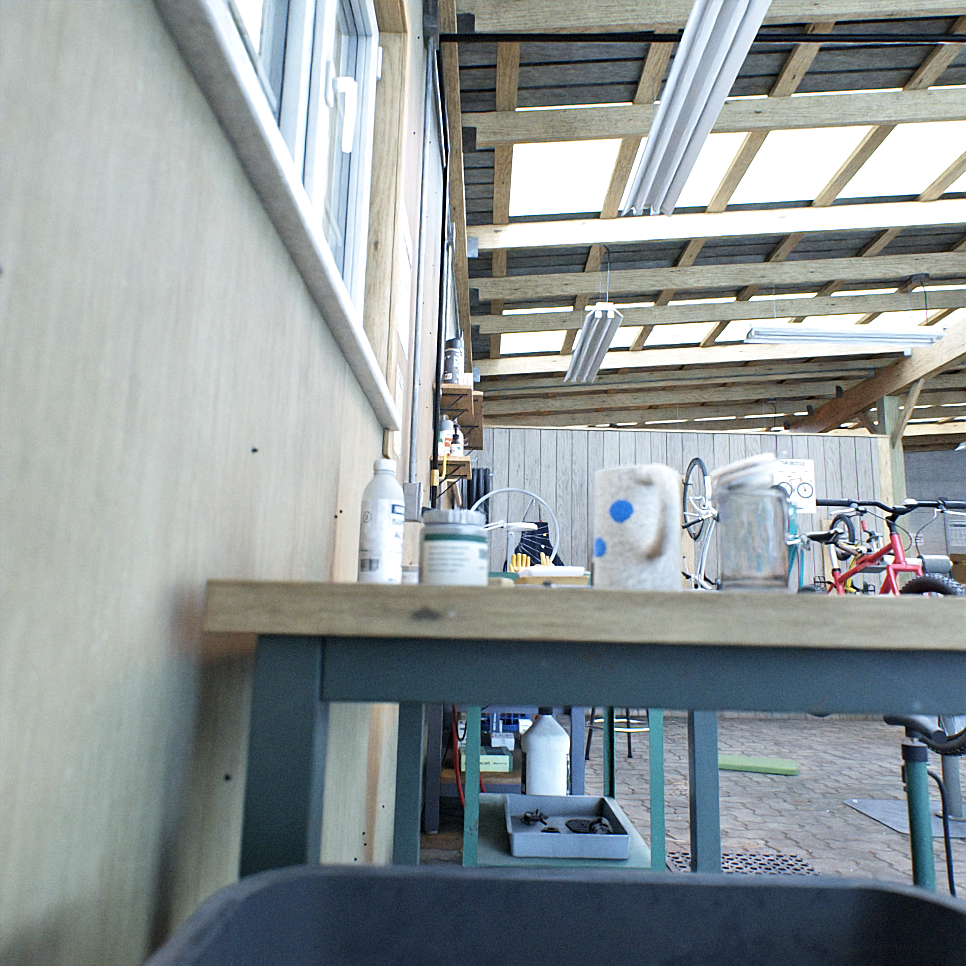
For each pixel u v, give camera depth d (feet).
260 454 2.518
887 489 21.730
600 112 10.694
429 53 7.661
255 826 1.776
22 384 1.225
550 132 10.635
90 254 1.423
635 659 1.860
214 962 1.145
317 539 3.403
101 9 1.441
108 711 1.534
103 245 1.470
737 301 18.040
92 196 1.425
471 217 13.766
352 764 4.485
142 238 1.633
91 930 1.487
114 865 1.575
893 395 22.461
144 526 1.675
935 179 13.414
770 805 10.951
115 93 1.502
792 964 1.390
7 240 1.179
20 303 1.215
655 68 10.034
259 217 2.446
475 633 1.761
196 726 2.010
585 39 8.263
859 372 23.152
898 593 9.791
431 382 9.899
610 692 1.846
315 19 4.150
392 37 6.003
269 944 1.334
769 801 11.132
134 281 1.601
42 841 1.312
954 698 1.847
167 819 1.837
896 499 21.951
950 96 10.761
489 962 1.388
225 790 2.252
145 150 1.637
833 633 1.764
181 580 1.887
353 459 4.273
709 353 21.109
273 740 1.811
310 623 1.763
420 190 7.786
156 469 1.729
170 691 1.837
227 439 2.196
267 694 1.829
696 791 5.022
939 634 1.764
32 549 1.263
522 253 15.268
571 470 21.802
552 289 15.910
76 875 1.426
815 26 9.467
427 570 2.275
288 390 2.851
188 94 1.858
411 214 6.985
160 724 1.784
